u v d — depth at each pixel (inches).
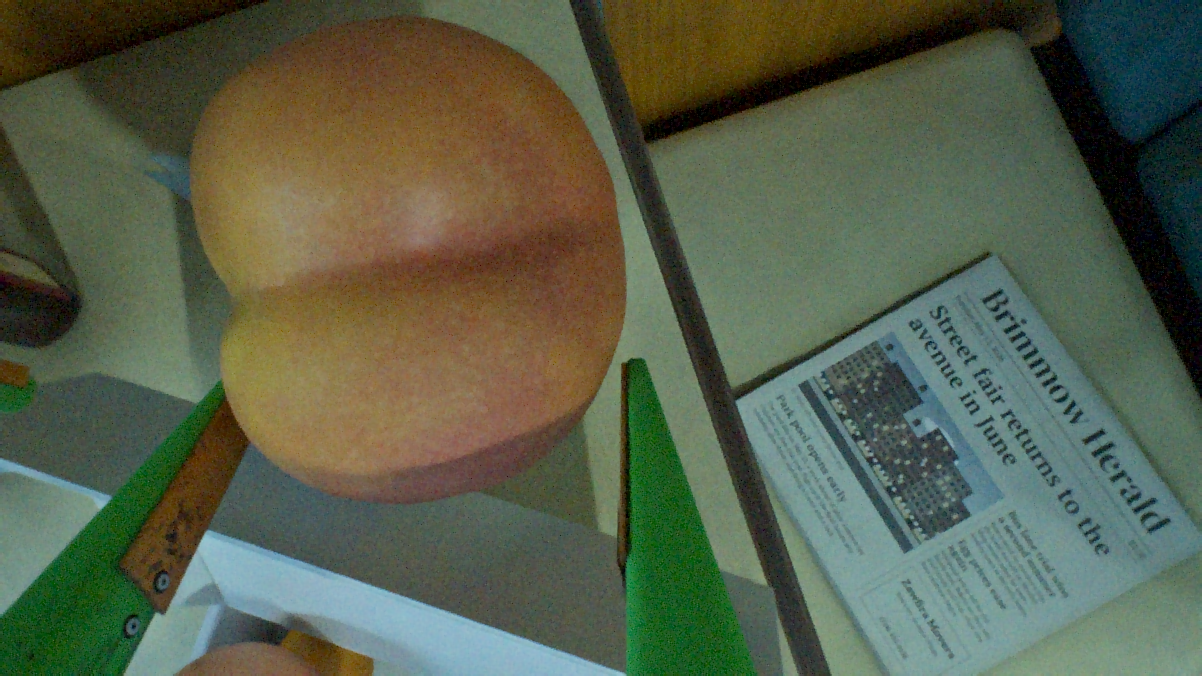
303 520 6.99
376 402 4.36
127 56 18.65
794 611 14.71
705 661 3.66
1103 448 24.90
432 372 4.34
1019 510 24.80
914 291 26.76
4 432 7.26
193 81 18.33
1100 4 24.78
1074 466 24.88
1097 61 25.85
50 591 4.40
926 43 32.23
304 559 6.36
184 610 15.91
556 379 4.76
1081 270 26.50
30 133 18.51
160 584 4.82
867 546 25.06
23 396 4.24
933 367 25.93
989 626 24.24
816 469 25.69
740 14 25.90
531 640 6.02
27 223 18.05
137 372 17.04
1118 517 24.46
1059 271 26.53
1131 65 24.30
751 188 28.20
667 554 4.17
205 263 17.38
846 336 26.71
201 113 18.14
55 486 16.72
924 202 27.33
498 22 17.80
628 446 4.93
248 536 6.50
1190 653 23.85
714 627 3.80
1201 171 22.96
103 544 4.65
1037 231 26.86
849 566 25.00
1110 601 24.28
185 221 17.64
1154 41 23.15
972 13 30.91
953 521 24.94
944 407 25.65
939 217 27.17
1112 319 26.10
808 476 25.67
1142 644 23.98
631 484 4.65
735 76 29.95
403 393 4.34
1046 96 28.12
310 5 18.41
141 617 4.72
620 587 7.23
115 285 17.51
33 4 17.16
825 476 25.61
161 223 17.69
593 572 7.39
